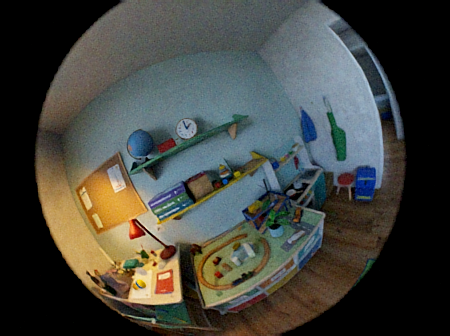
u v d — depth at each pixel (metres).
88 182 0.567
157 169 0.826
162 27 0.413
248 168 0.848
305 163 1.235
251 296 0.366
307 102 1.110
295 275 0.485
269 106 1.194
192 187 0.736
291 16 0.373
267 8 0.342
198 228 0.894
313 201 0.927
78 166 0.524
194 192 0.738
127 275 0.346
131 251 0.656
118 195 0.687
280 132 1.218
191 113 0.926
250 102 1.113
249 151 1.073
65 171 0.408
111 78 0.582
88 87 0.405
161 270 0.477
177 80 0.893
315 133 1.142
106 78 0.528
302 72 0.924
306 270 0.463
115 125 0.708
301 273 0.467
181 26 0.493
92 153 0.612
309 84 0.947
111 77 0.571
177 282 0.366
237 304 0.321
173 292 0.284
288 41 0.746
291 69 1.027
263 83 1.202
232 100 1.050
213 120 0.982
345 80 0.480
